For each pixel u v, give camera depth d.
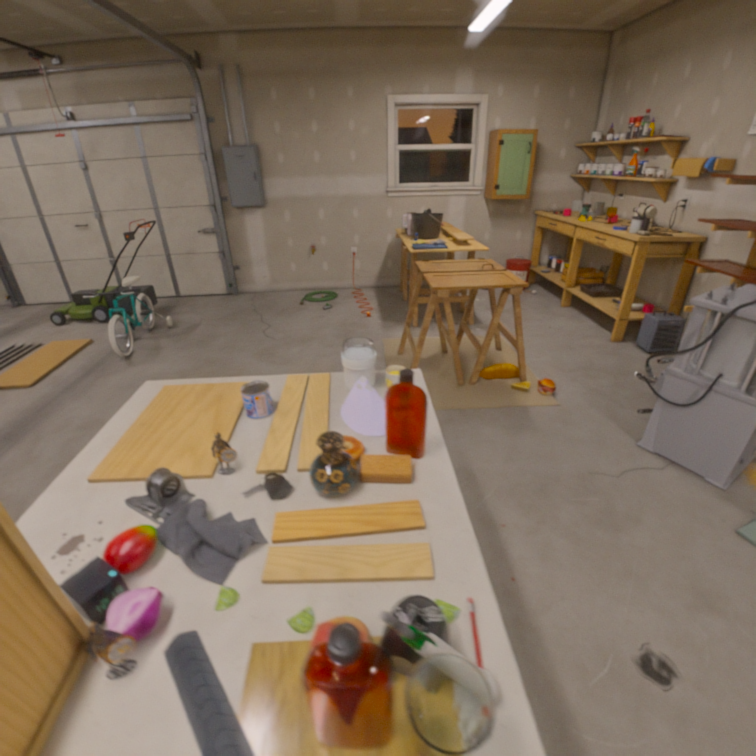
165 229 4.516
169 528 0.711
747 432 1.678
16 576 0.428
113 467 0.862
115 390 2.822
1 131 3.880
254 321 4.036
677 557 1.511
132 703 0.475
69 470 0.872
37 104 3.882
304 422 1.005
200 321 4.083
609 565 1.497
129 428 0.995
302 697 0.481
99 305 4.072
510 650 0.527
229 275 4.760
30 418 2.512
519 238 4.843
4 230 4.398
